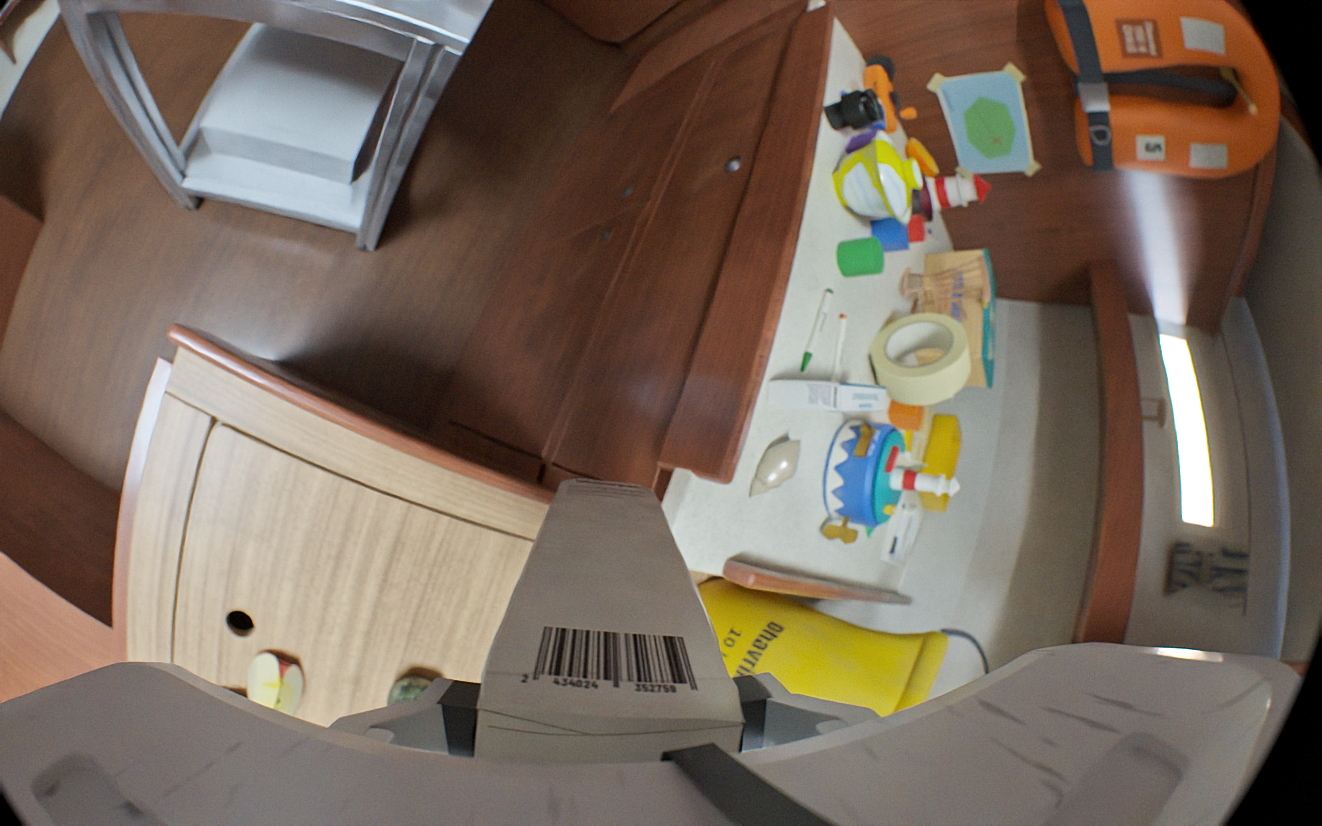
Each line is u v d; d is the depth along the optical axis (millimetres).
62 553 215
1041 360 676
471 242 895
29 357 274
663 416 344
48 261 286
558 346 540
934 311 555
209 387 235
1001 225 630
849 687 365
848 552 451
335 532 301
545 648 85
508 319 742
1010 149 472
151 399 209
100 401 419
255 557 257
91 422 404
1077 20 170
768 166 349
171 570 207
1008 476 615
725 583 547
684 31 834
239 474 252
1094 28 160
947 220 709
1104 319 468
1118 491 344
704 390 303
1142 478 317
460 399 772
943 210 692
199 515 228
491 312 852
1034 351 697
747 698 83
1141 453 332
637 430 361
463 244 885
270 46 390
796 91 362
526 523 408
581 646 88
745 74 488
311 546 288
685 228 433
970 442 695
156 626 189
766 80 440
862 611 629
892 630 586
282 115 438
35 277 263
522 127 935
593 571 128
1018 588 498
